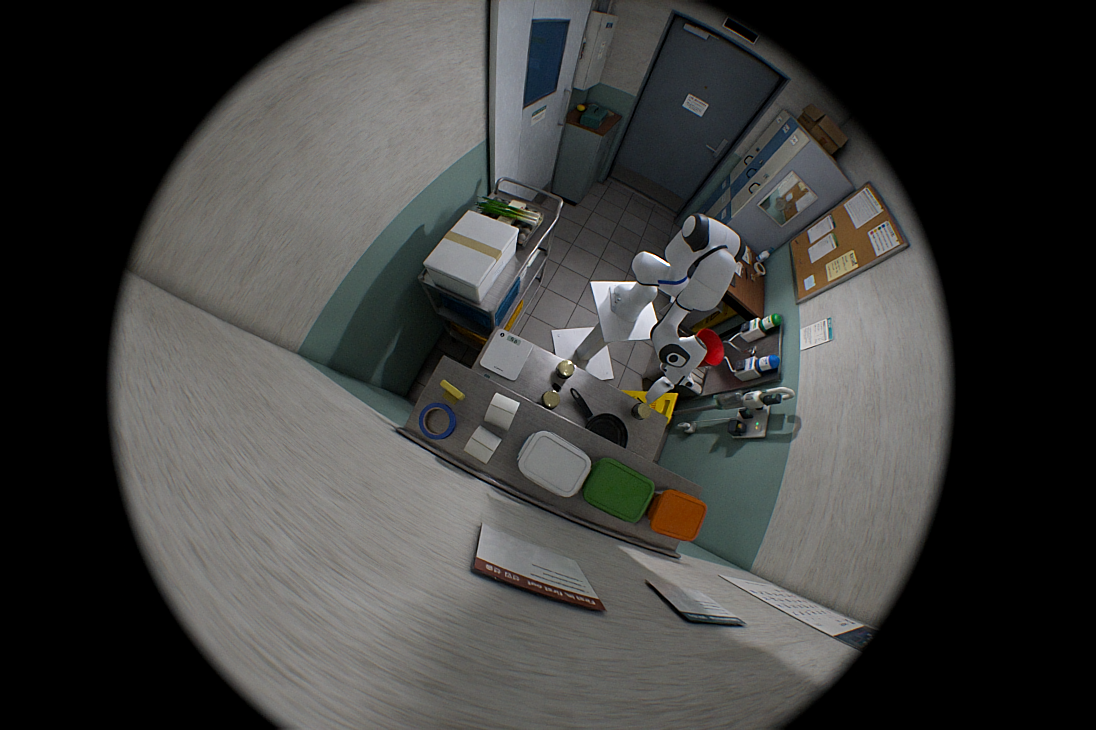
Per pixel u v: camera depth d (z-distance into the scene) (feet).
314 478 0.627
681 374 2.672
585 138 5.056
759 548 2.435
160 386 0.283
